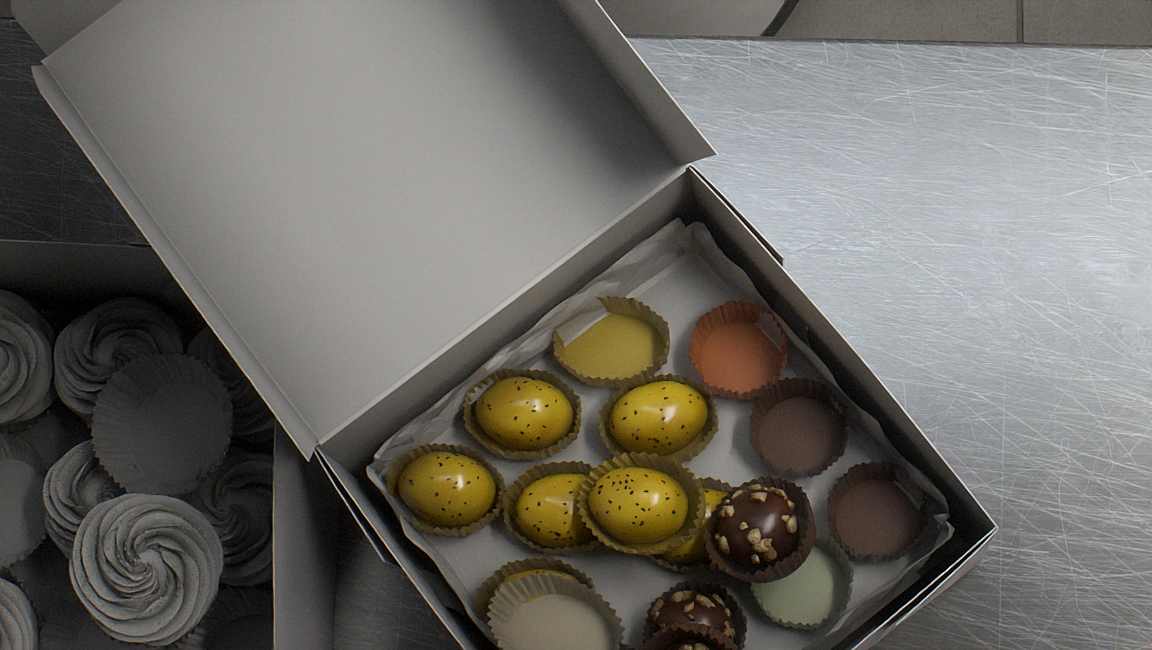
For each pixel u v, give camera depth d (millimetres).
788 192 931
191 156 793
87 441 844
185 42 798
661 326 869
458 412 849
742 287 865
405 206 810
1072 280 914
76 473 836
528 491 818
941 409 892
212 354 852
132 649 846
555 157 824
